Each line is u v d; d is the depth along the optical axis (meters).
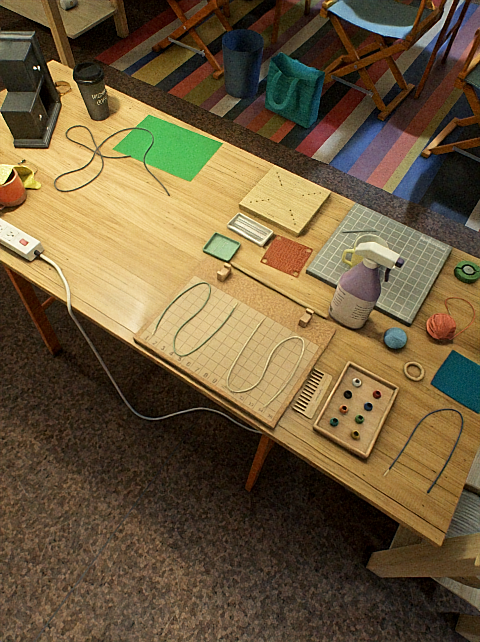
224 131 2.642
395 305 1.141
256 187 1.341
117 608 1.433
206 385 1.026
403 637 1.416
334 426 0.987
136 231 1.267
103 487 1.614
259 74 2.758
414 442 0.981
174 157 1.426
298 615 1.436
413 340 1.111
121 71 2.914
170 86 2.848
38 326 1.693
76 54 2.993
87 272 1.189
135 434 1.714
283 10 3.359
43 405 1.763
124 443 1.696
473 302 1.174
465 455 0.970
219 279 1.164
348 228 1.270
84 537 1.532
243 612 1.436
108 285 1.170
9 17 3.191
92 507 1.580
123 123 1.505
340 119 2.728
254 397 1.007
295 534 1.554
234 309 1.124
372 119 2.735
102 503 1.587
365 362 1.077
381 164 2.532
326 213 1.322
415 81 2.945
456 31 2.862
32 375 1.826
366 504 1.610
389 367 1.072
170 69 2.941
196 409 1.764
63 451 1.675
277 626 1.420
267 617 1.431
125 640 1.392
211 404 1.783
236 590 1.465
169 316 1.109
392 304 1.142
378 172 2.498
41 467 1.644
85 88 1.397
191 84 2.866
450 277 1.214
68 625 1.408
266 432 0.985
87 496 1.598
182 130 1.495
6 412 1.745
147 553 1.512
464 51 3.137
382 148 2.602
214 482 1.633
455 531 1.237
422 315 1.149
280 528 1.562
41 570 1.480
